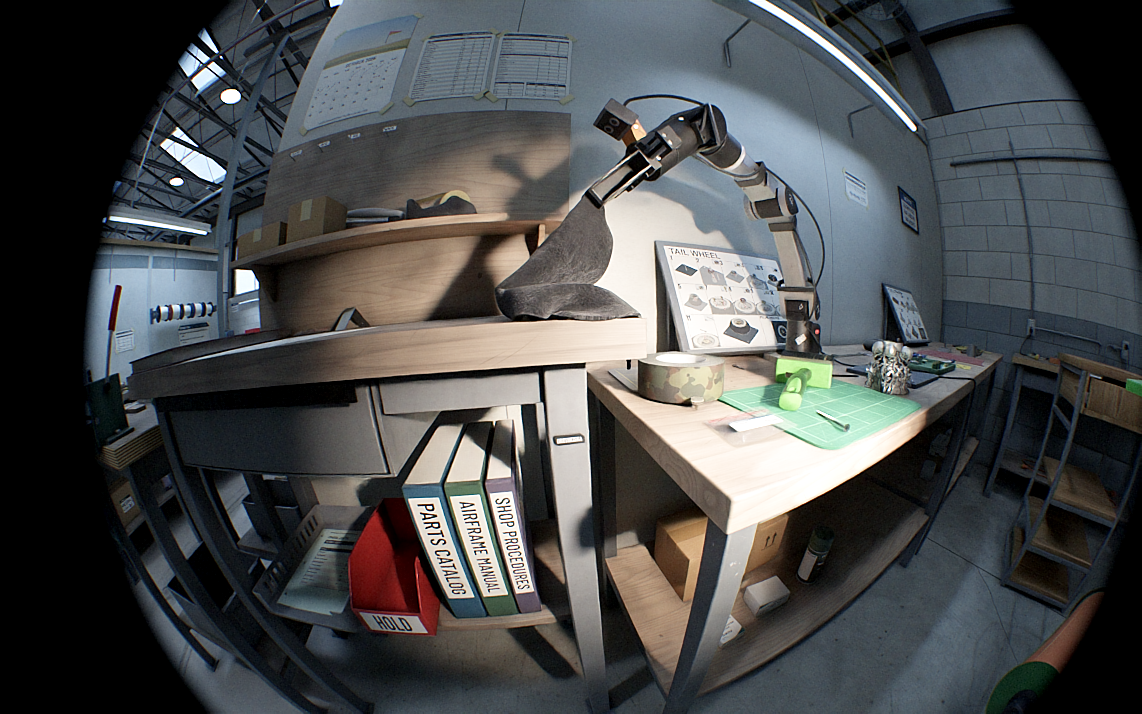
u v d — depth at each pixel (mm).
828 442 261
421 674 514
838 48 517
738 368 647
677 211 783
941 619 463
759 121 808
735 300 784
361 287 536
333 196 460
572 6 536
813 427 301
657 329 830
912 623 523
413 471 373
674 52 670
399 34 400
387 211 475
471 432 526
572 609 378
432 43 452
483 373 294
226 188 962
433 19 420
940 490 704
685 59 685
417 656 574
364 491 644
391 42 401
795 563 728
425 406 280
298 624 360
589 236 317
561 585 502
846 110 942
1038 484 686
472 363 243
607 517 802
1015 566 357
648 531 960
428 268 584
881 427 280
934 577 657
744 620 569
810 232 955
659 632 566
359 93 426
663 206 768
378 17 340
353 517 553
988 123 655
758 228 877
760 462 245
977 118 728
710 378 403
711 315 743
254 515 573
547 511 751
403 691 431
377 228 439
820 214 960
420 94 497
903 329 1109
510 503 382
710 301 756
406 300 580
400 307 578
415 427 367
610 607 887
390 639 599
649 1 591
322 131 418
